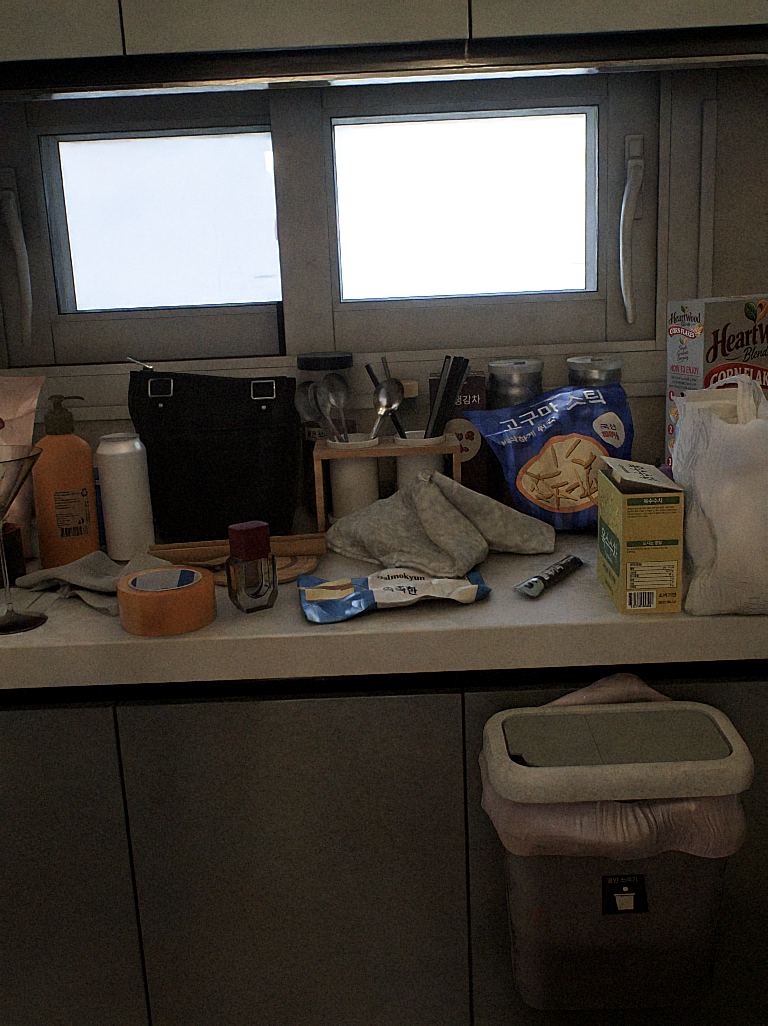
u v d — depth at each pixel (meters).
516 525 1.392
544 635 1.153
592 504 1.466
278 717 1.200
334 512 1.559
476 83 1.598
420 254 1.772
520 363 1.585
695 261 1.644
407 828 1.234
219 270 1.827
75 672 1.166
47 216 1.704
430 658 1.160
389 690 1.208
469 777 1.217
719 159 1.606
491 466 1.724
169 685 1.236
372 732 1.204
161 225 1.809
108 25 1.253
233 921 1.265
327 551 1.467
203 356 1.748
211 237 1.813
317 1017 1.298
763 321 1.389
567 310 1.680
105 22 1.252
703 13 1.247
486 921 1.263
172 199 1.798
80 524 1.419
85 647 1.159
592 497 1.471
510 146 1.730
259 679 1.234
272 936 1.270
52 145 1.772
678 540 1.150
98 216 1.703
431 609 1.214
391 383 1.512
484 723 1.200
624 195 1.600
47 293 1.725
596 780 1.027
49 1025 1.302
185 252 1.820
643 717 1.136
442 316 1.683
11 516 1.459
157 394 1.501
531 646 1.156
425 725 1.202
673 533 1.149
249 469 1.513
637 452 1.717
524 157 1.734
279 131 1.616
